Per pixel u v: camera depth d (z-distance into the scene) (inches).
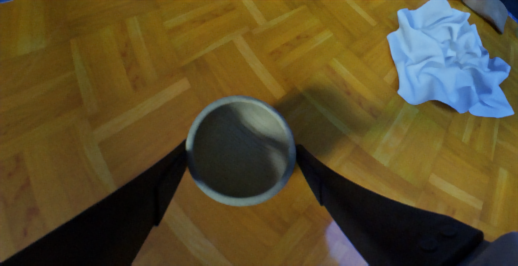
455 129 7.71
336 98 6.17
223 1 5.76
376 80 7.58
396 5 11.76
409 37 9.34
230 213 2.20
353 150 5.20
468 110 8.86
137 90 2.32
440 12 11.24
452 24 10.56
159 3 3.89
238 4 6.13
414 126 6.93
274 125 3.41
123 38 2.57
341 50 7.66
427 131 7.03
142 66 2.69
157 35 3.41
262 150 3.21
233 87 4.34
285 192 3.31
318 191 2.26
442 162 6.30
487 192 5.97
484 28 15.80
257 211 2.59
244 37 5.55
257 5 6.65
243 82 4.64
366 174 4.82
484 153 7.40
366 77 7.43
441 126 7.51
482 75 9.43
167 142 2.25
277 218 2.72
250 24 5.99
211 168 2.07
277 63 5.76
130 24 2.88
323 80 6.36
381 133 6.10
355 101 6.48
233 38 5.26
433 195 5.17
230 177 2.29
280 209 2.92
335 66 7.02
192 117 3.04
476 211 5.19
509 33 17.91
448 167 6.23
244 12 6.11
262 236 2.23
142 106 2.24
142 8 3.36
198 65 3.95
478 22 15.96
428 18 11.39
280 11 7.16
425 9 11.81
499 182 6.53
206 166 1.99
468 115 8.63
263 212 2.65
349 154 5.04
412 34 9.24
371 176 4.84
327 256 2.57
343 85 6.66
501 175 6.84
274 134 3.42
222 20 5.33
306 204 3.36
